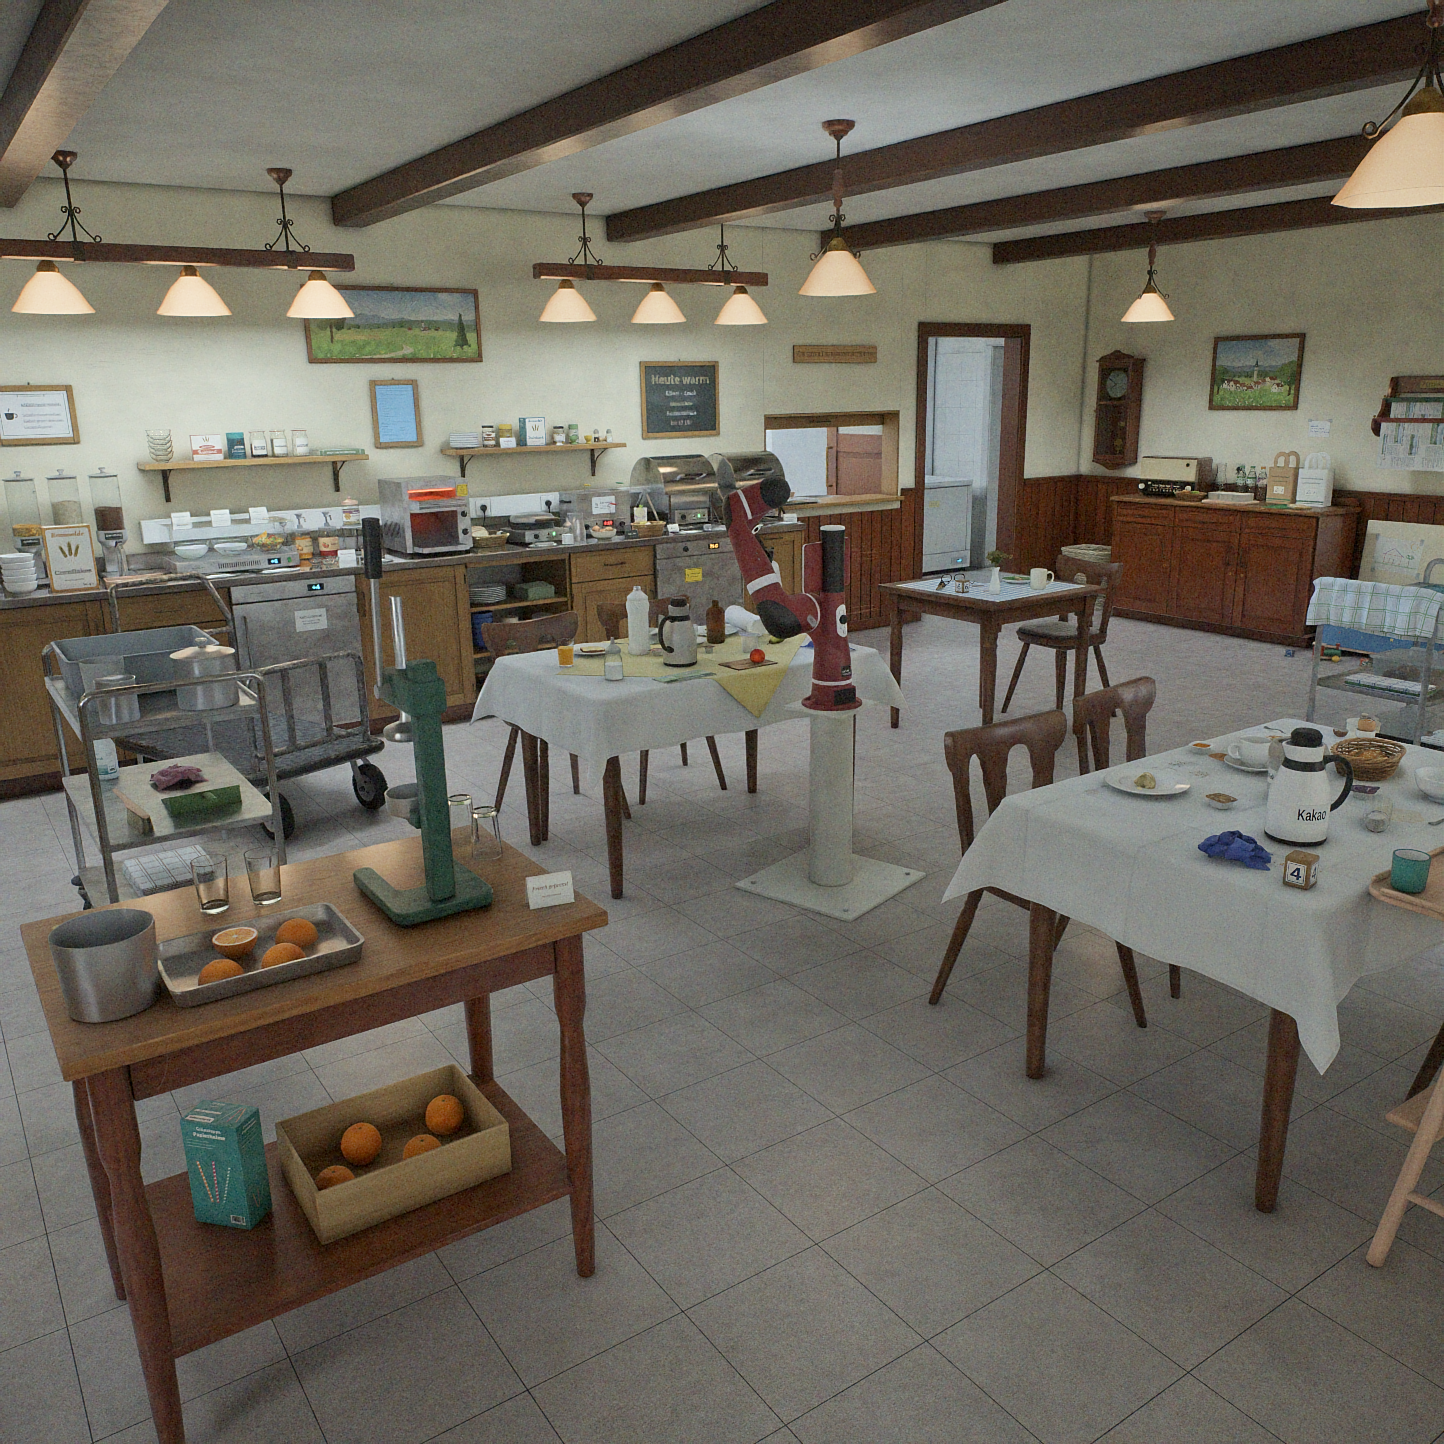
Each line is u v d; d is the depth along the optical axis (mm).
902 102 4364
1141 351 9185
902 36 3029
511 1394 2167
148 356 5900
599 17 3303
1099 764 3758
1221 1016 3410
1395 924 2471
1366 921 2410
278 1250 2219
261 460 6094
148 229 5786
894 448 8742
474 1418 2118
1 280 5501
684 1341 2281
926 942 3895
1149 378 9168
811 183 5563
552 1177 2411
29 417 5666
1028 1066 3117
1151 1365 2206
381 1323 2339
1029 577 6158
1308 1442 2040
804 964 3762
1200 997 3517
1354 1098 3010
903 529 8895
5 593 5394
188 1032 1843
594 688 4112
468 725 6529
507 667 4518
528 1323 2332
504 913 2233
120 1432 2101
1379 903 2424
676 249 7387
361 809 5238
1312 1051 2266
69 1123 3003
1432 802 2868
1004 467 9514
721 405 7806
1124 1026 3366
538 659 4572
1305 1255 2475
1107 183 6116
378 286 6421
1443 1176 2711
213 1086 3153
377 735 6369
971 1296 2381
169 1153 2877
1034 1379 2179
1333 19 3439
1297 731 2590
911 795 5290
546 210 6821
